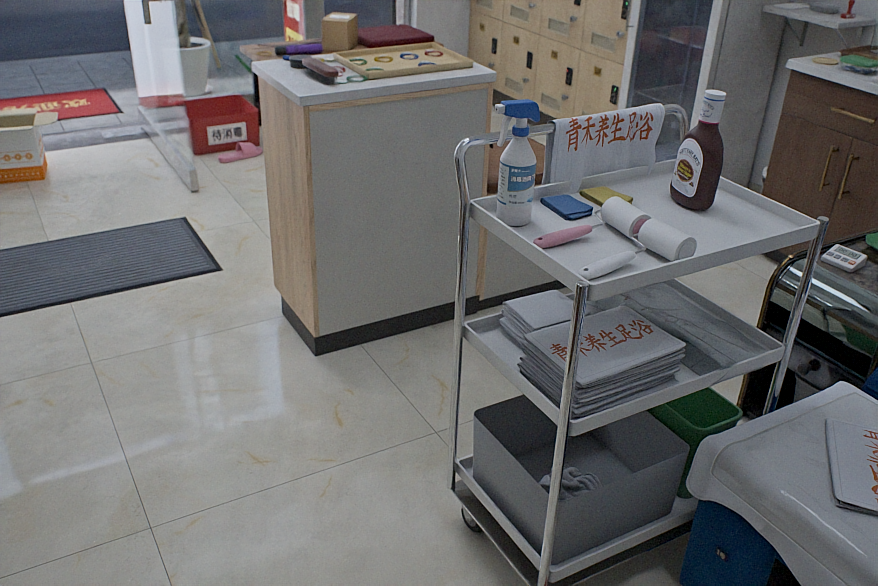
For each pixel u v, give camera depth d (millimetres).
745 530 1695
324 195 2456
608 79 4106
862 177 2919
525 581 1799
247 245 3397
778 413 1794
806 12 3318
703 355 1803
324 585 1912
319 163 2401
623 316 1751
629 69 3891
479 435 1921
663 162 1914
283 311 2923
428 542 2034
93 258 3246
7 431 2349
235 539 2025
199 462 2260
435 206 2672
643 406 1624
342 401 2513
